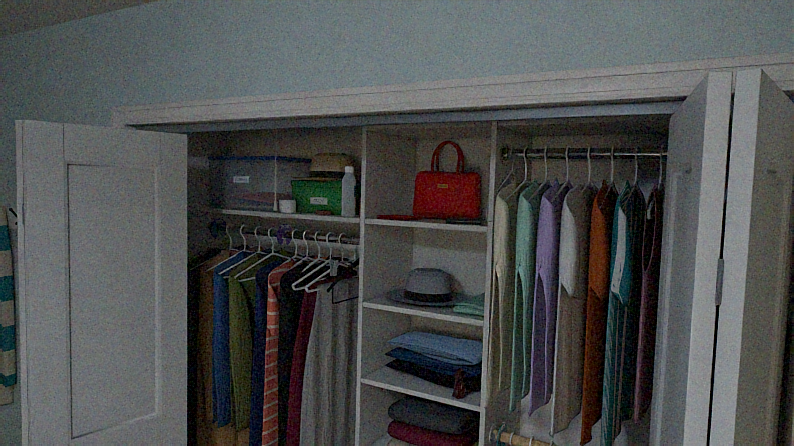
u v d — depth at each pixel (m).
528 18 1.247
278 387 2.057
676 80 1.094
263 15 1.651
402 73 1.419
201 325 2.235
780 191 0.966
